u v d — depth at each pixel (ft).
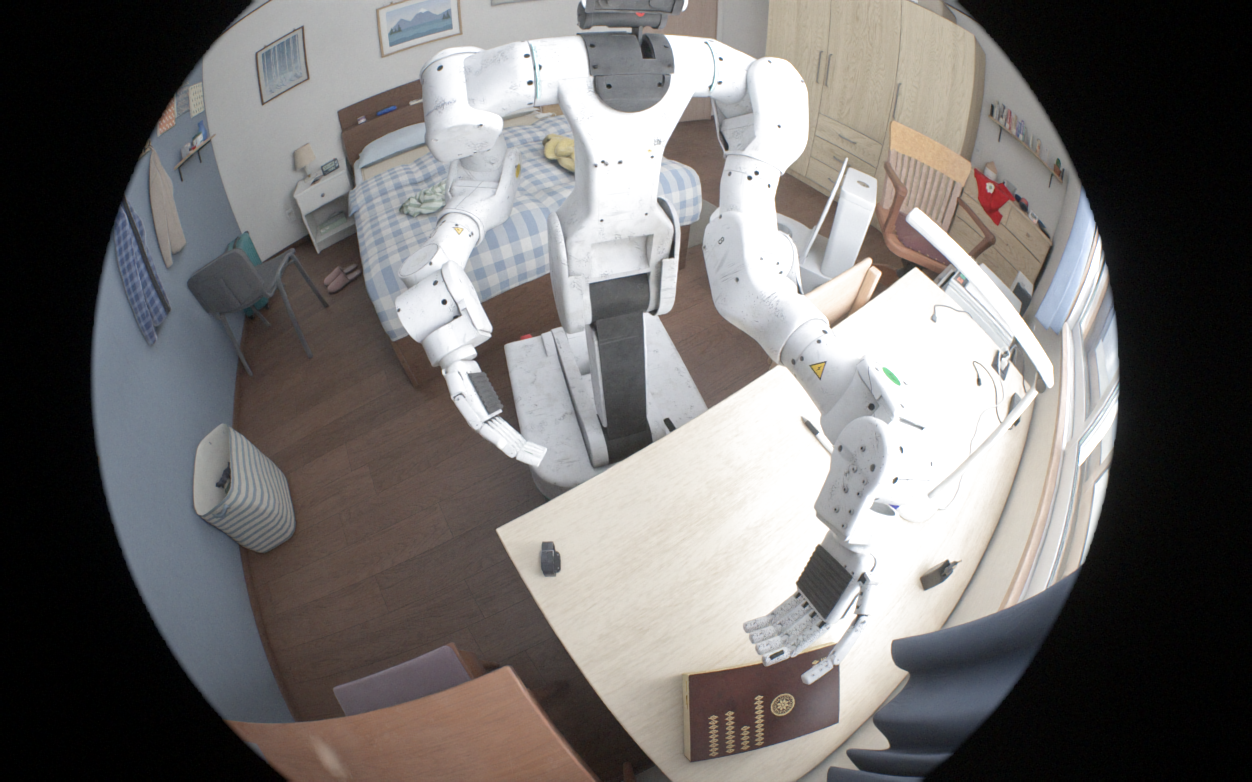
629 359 2.917
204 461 3.307
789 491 2.053
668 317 6.283
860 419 1.134
